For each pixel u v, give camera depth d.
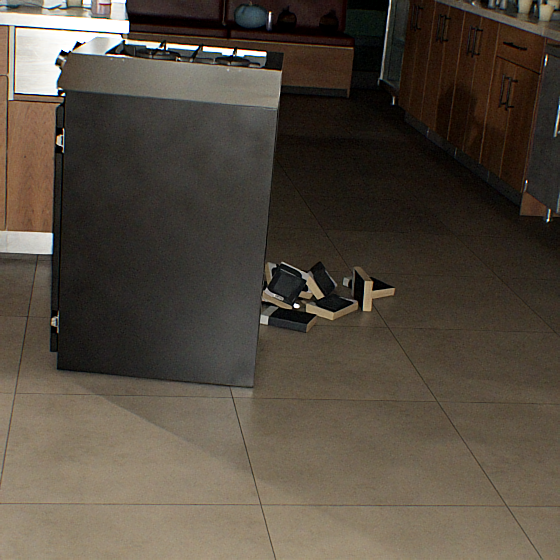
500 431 3.158
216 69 3.016
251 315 3.228
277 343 3.651
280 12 8.700
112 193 3.131
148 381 3.279
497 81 5.921
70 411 3.048
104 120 3.068
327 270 4.437
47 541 2.434
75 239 3.175
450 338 3.829
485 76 6.104
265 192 3.115
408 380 3.451
